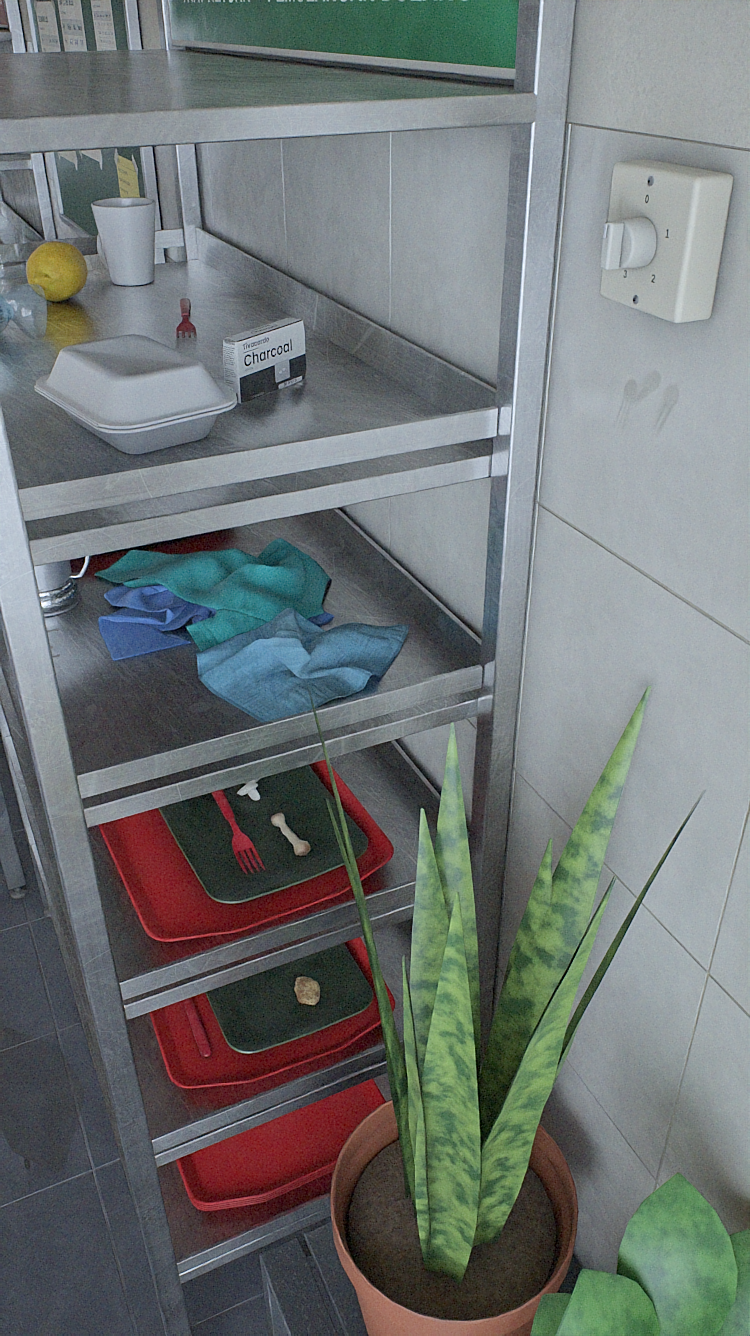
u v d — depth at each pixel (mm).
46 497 755
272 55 1161
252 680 1085
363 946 1436
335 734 1008
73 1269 1546
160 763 916
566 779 996
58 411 1022
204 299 1401
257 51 1192
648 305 684
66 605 1215
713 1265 802
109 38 1780
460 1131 870
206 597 1181
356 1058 1257
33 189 2924
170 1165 1469
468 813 1224
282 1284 1215
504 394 871
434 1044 810
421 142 960
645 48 677
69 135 630
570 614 921
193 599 1187
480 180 887
